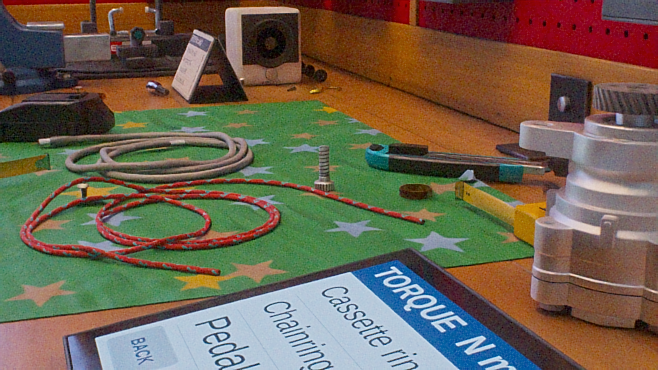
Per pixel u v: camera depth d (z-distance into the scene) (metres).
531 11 0.866
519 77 0.890
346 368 0.340
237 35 1.218
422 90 1.122
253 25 1.217
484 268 0.514
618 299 0.424
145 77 1.340
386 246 0.551
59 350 0.409
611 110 0.425
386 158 0.736
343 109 1.050
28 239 0.557
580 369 0.319
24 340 0.420
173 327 0.395
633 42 0.720
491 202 0.595
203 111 1.037
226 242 0.551
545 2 0.840
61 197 0.668
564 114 0.808
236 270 0.510
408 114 1.015
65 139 0.842
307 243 0.558
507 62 0.911
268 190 0.685
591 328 0.430
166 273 0.506
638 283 0.420
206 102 1.099
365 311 0.386
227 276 0.501
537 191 0.680
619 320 0.428
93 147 0.815
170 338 0.384
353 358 0.347
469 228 0.586
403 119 0.984
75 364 0.372
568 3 0.804
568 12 0.805
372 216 0.615
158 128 0.935
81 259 0.528
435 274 0.416
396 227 0.589
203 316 0.402
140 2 1.764
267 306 0.404
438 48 1.067
